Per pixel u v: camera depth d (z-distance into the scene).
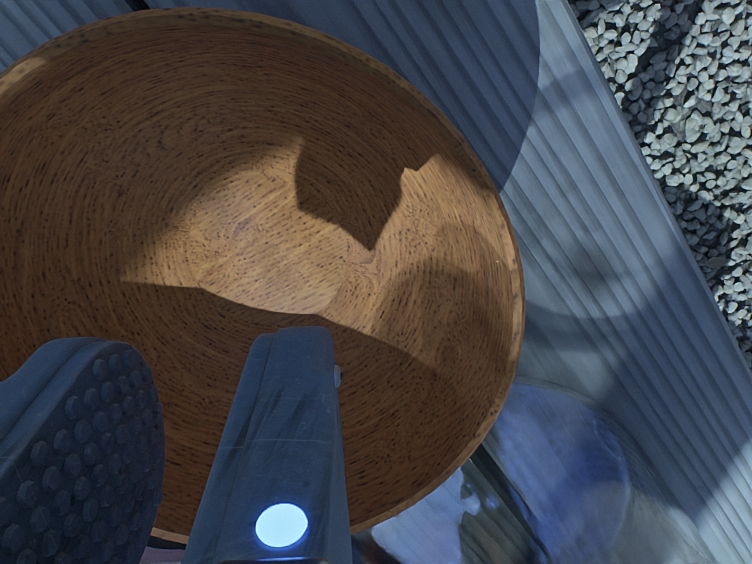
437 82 0.144
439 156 0.112
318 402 0.068
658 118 0.930
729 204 0.995
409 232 0.140
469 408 0.127
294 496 0.055
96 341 0.087
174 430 0.151
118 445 0.087
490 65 0.142
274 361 0.076
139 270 0.149
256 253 0.154
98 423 0.080
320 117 0.127
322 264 0.155
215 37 0.099
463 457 0.124
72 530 0.072
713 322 0.172
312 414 0.066
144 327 0.152
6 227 0.120
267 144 0.138
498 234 0.106
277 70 0.113
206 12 0.089
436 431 0.135
